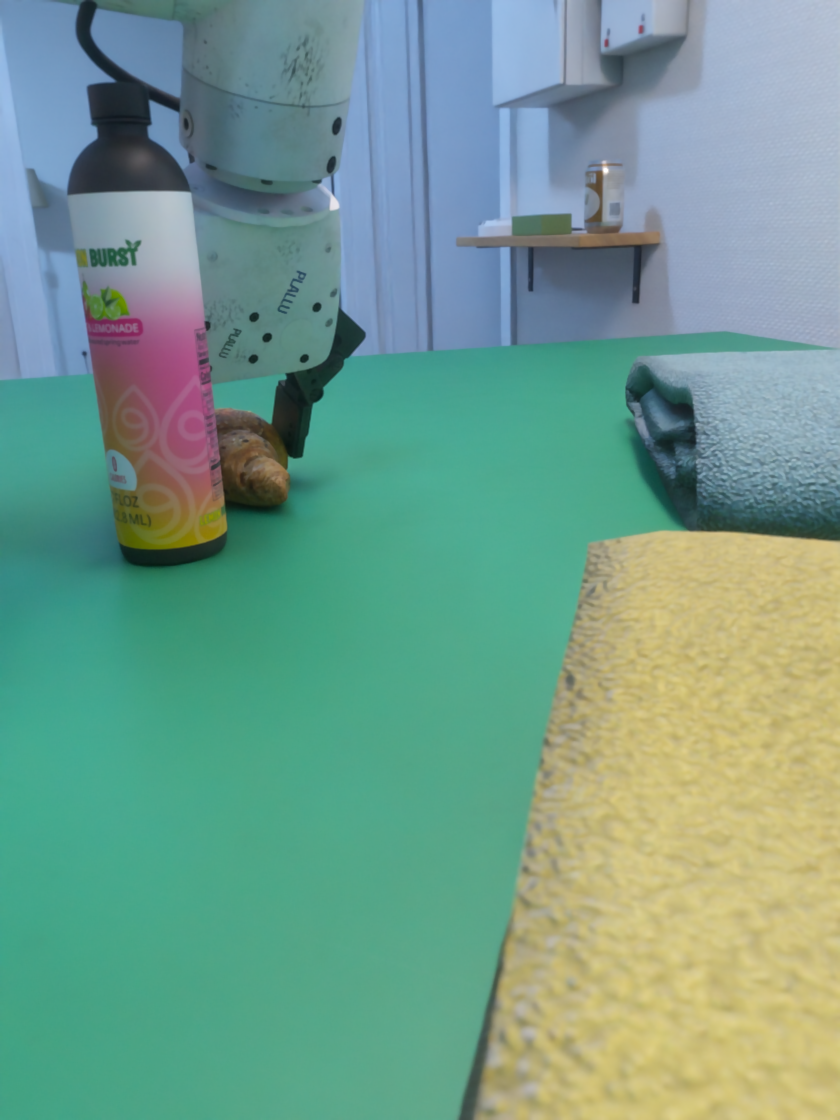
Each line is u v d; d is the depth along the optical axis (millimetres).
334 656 351
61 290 6616
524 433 720
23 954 209
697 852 143
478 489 570
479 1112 100
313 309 523
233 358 515
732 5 1348
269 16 399
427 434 729
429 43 2908
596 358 1110
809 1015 114
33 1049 184
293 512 536
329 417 812
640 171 1629
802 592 206
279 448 589
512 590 409
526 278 2128
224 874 233
